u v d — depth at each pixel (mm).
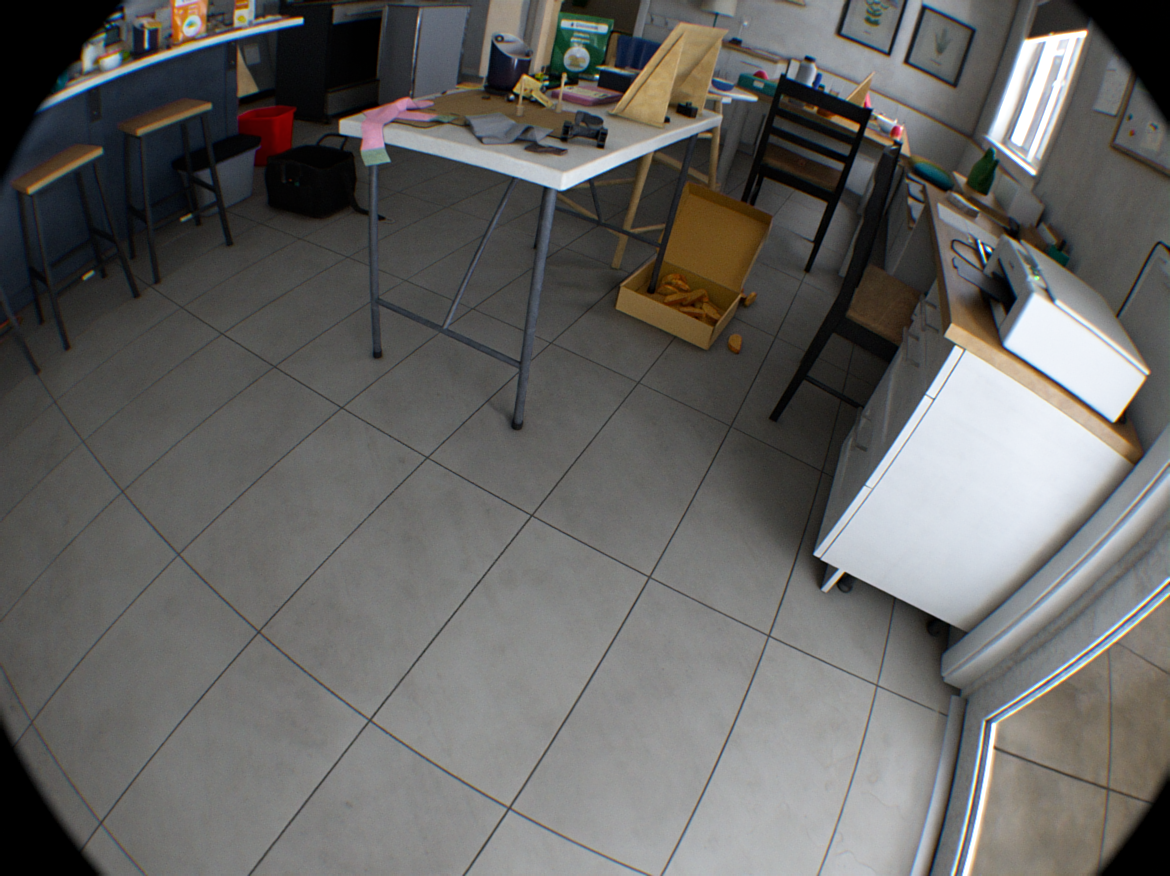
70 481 1115
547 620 1200
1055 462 877
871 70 3435
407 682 1042
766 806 974
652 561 1353
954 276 1033
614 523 1410
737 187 3367
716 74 3707
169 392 1410
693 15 3758
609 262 2303
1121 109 998
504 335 1841
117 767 717
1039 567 1015
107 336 1516
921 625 1339
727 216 2121
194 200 1993
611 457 1558
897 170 3520
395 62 3080
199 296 1744
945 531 1096
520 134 1089
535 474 1471
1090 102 1246
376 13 2973
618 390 1752
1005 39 2675
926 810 975
